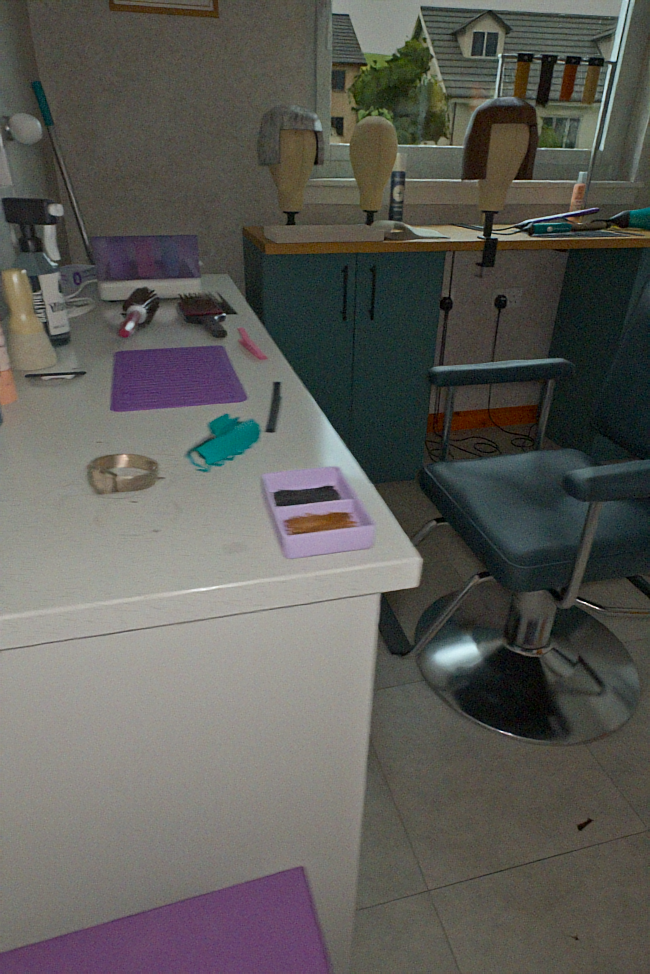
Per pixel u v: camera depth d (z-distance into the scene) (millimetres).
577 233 2092
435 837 1148
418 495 2306
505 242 1928
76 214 1900
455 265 2501
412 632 1642
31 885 564
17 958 434
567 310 2559
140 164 2058
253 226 2156
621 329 2268
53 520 518
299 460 628
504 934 1007
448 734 1354
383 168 1979
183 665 483
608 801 1219
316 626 499
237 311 1214
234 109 2050
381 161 1959
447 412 1486
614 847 1137
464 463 1463
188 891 631
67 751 496
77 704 475
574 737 1336
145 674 478
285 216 2250
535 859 1115
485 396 2839
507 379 1454
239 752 549
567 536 1176
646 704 1438
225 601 451
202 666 489
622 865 1109
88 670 462
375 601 502
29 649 440
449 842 1140
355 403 2132
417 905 1044
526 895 1061
